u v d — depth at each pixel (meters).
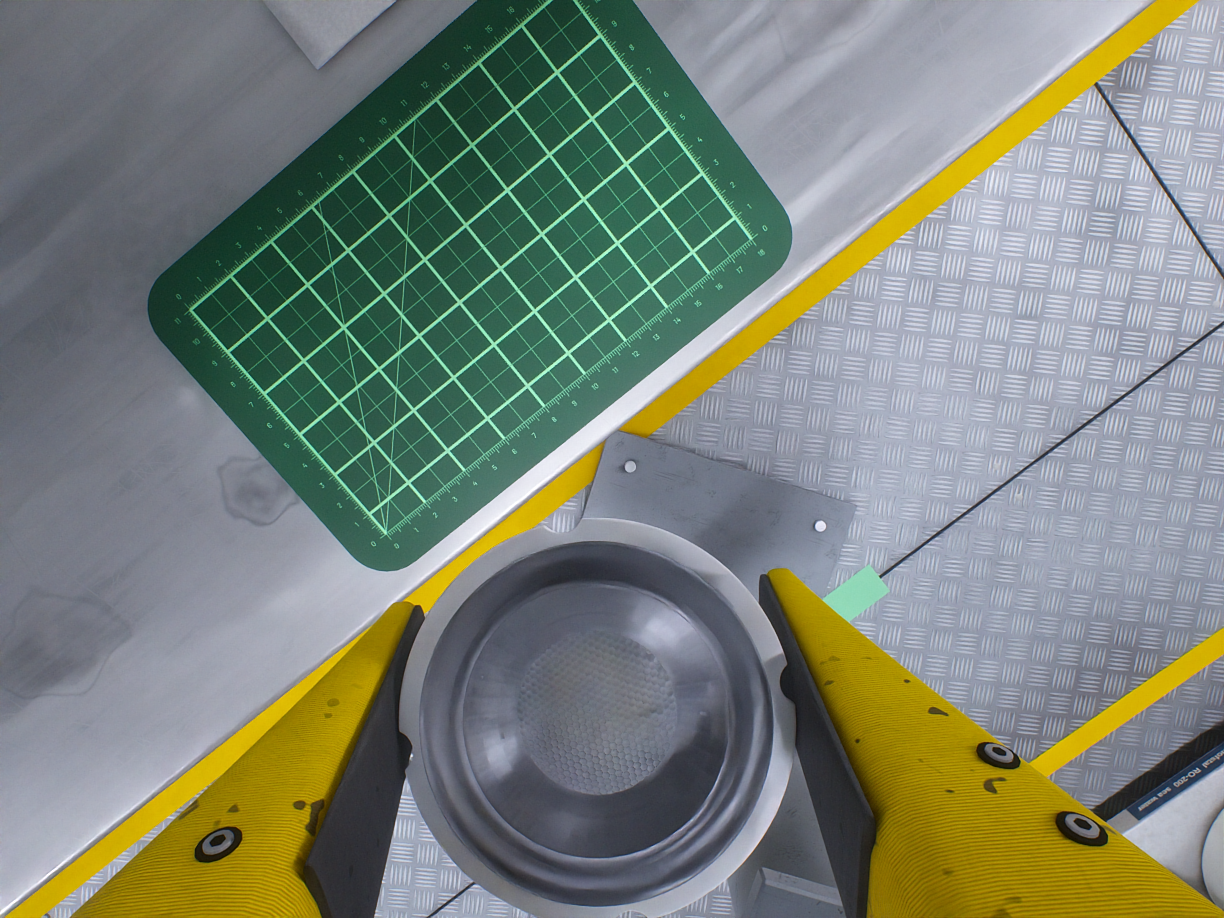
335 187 0.365
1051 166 1.220
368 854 0.086
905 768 0.076
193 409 0.382
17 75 0.359
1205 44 1.198
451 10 0.357
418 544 0.390
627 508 1.278
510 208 0.367
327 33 0.355
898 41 0.362
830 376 1.263
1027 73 0.365
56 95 0.361
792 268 0.376
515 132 0.362
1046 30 0.362
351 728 0.091
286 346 0.375
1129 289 1.249
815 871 0.519
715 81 0.363
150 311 0.372
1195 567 1.318
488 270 0.371
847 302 1.246
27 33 0.357
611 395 0.381
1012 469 1.289
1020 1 0.360
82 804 0.411
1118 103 1.208
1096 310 1.253
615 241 0.370
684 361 0.382
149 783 0.410
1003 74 0.365
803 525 1.286
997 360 1.263
